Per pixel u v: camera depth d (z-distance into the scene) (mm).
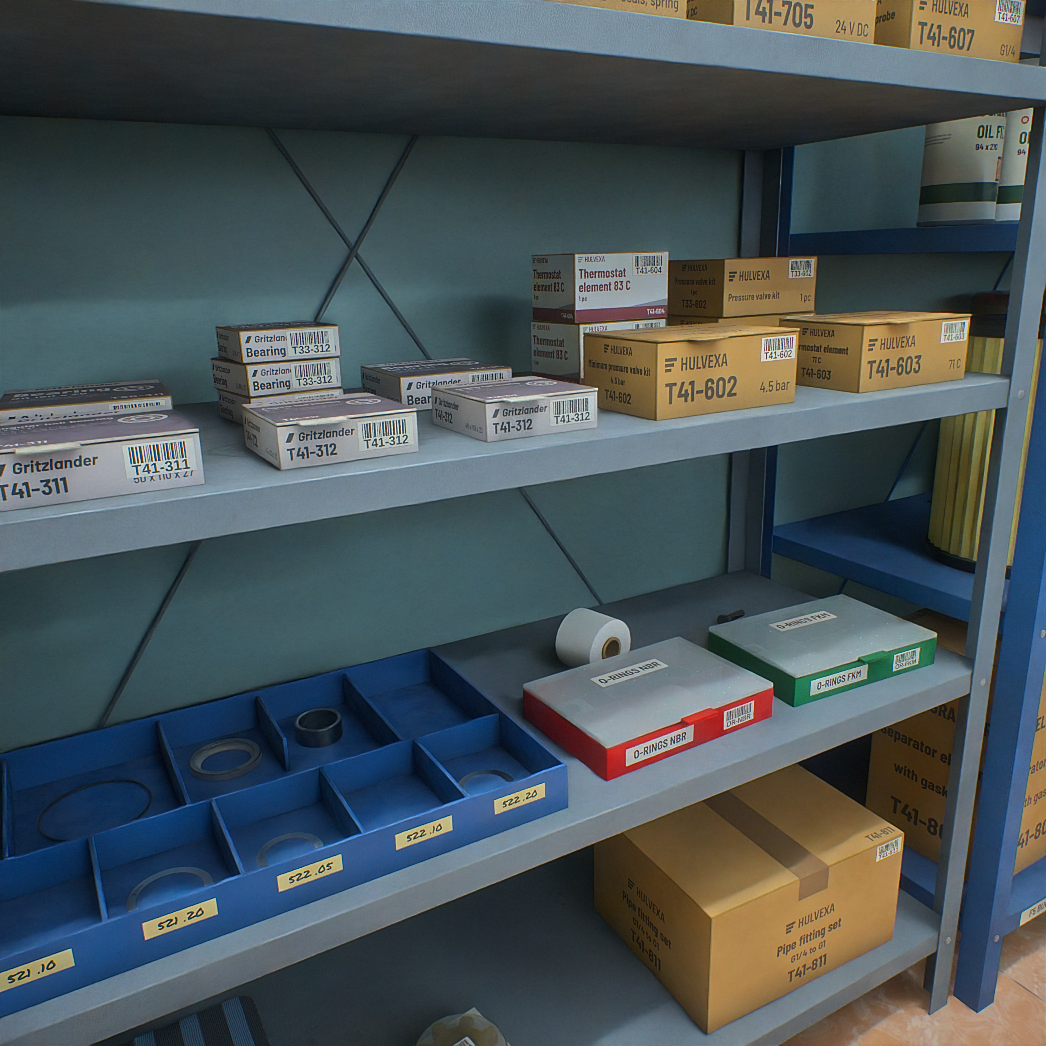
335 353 793
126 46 561
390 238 1010
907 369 905
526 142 1065
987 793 1114
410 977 1099
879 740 1325
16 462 523
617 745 840
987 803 1117
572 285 913
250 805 781
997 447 1004
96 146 848
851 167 1333
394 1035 1018
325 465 626
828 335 898
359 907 689
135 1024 618
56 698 948
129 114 807
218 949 648
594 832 796
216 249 922
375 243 1003
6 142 812
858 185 1349
